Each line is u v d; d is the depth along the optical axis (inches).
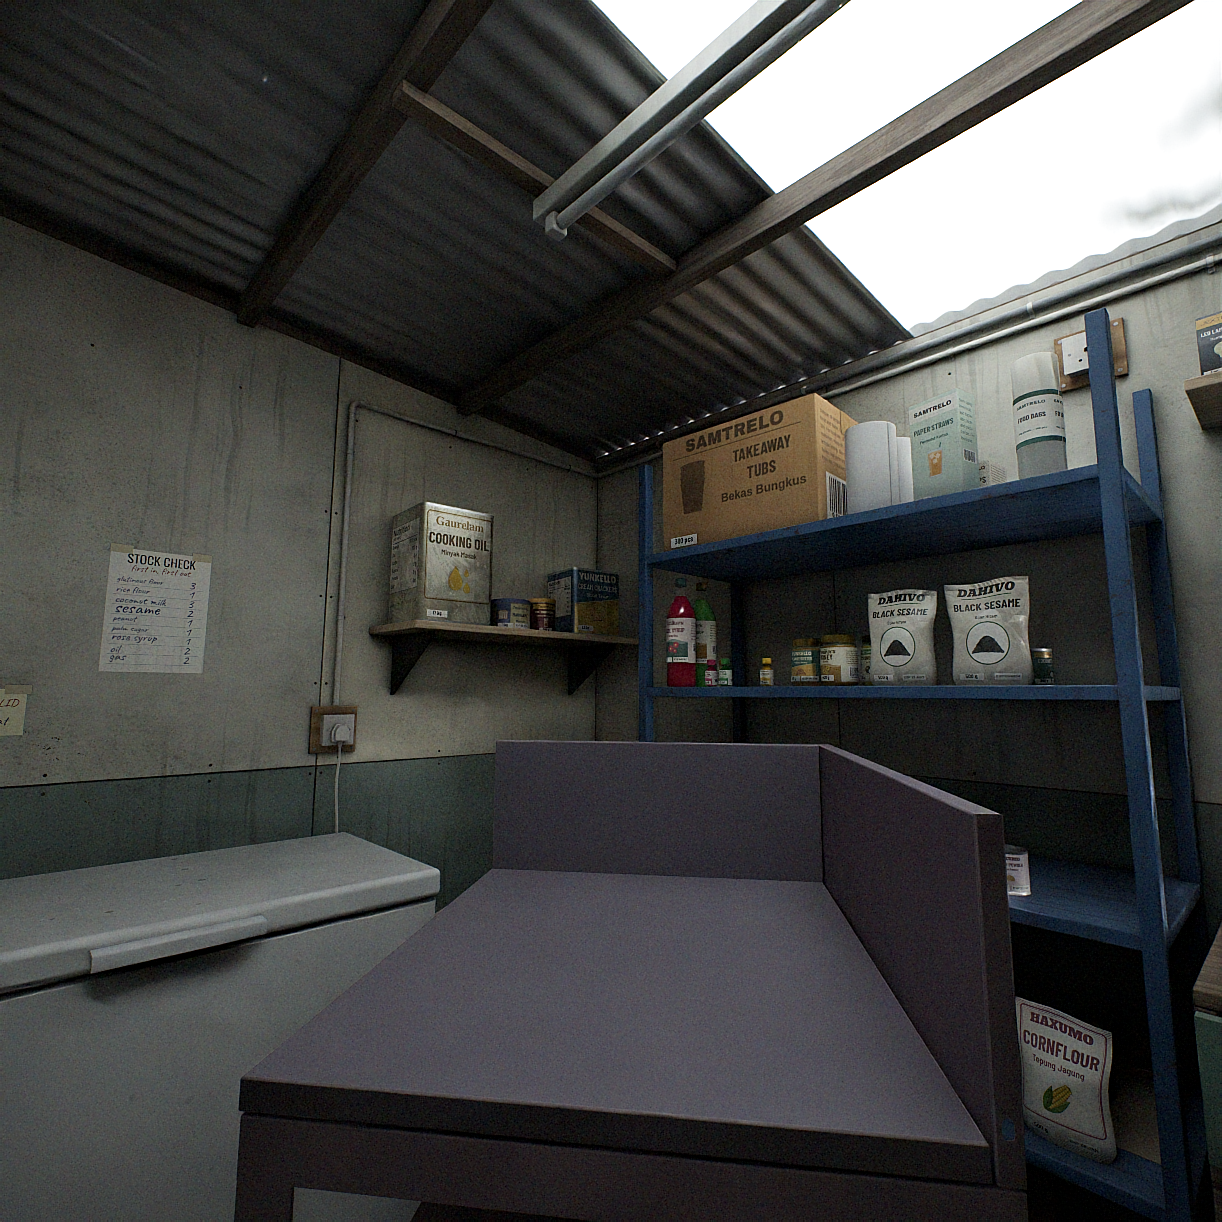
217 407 69.16
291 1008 46.86
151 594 63.73
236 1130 43.95
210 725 66.18
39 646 57.82
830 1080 21.92
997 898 19.63
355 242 62.79
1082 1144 41.02
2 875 54.95
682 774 47.25
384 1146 21.15
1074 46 38.43
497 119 49.09
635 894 42.03
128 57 46.07
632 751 47.93
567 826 47.88
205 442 68.10
